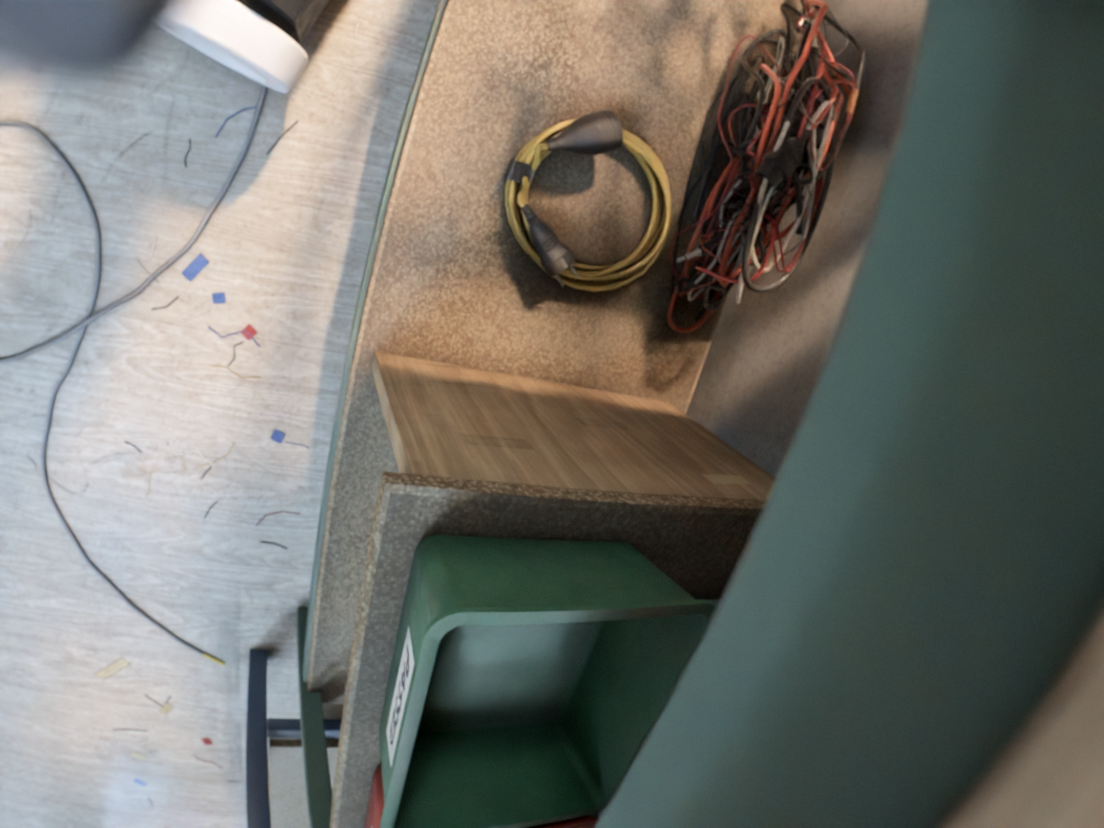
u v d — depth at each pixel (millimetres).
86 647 782
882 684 52
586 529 427
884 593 55
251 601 879
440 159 575
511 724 475
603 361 735
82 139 564
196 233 664
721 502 486
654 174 660
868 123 609
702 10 613
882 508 58
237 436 783
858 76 555
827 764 55
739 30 639
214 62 601
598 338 720
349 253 759
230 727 950
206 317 711
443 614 285
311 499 861
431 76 540
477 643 424
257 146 662
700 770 73
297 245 728
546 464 459
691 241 677
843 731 55
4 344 599
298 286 747
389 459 673
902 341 58
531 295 668
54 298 614
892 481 57
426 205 587
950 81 53
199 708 909
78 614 760
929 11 55
